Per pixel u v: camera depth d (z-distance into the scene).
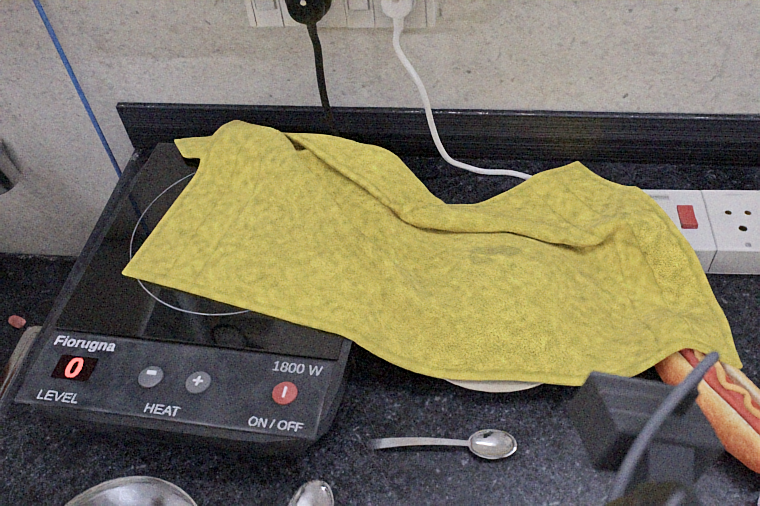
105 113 0.918
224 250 0.726
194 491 0.633
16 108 0.930
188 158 0.829
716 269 0.743
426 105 0.779
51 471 0.654
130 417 0.619
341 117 0.862
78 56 0.854
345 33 0.787
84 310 0.694
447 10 0.752
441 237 0.773
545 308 0.676
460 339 0.668
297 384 0.626
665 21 0.732
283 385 0.624
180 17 0.797
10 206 1.084
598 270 0.756
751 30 0.728
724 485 0.604
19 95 0.912
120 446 0.666
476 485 0.619
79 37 0.833
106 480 0.645
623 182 0.844
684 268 0.719
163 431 0.611
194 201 0.776
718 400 0.607
